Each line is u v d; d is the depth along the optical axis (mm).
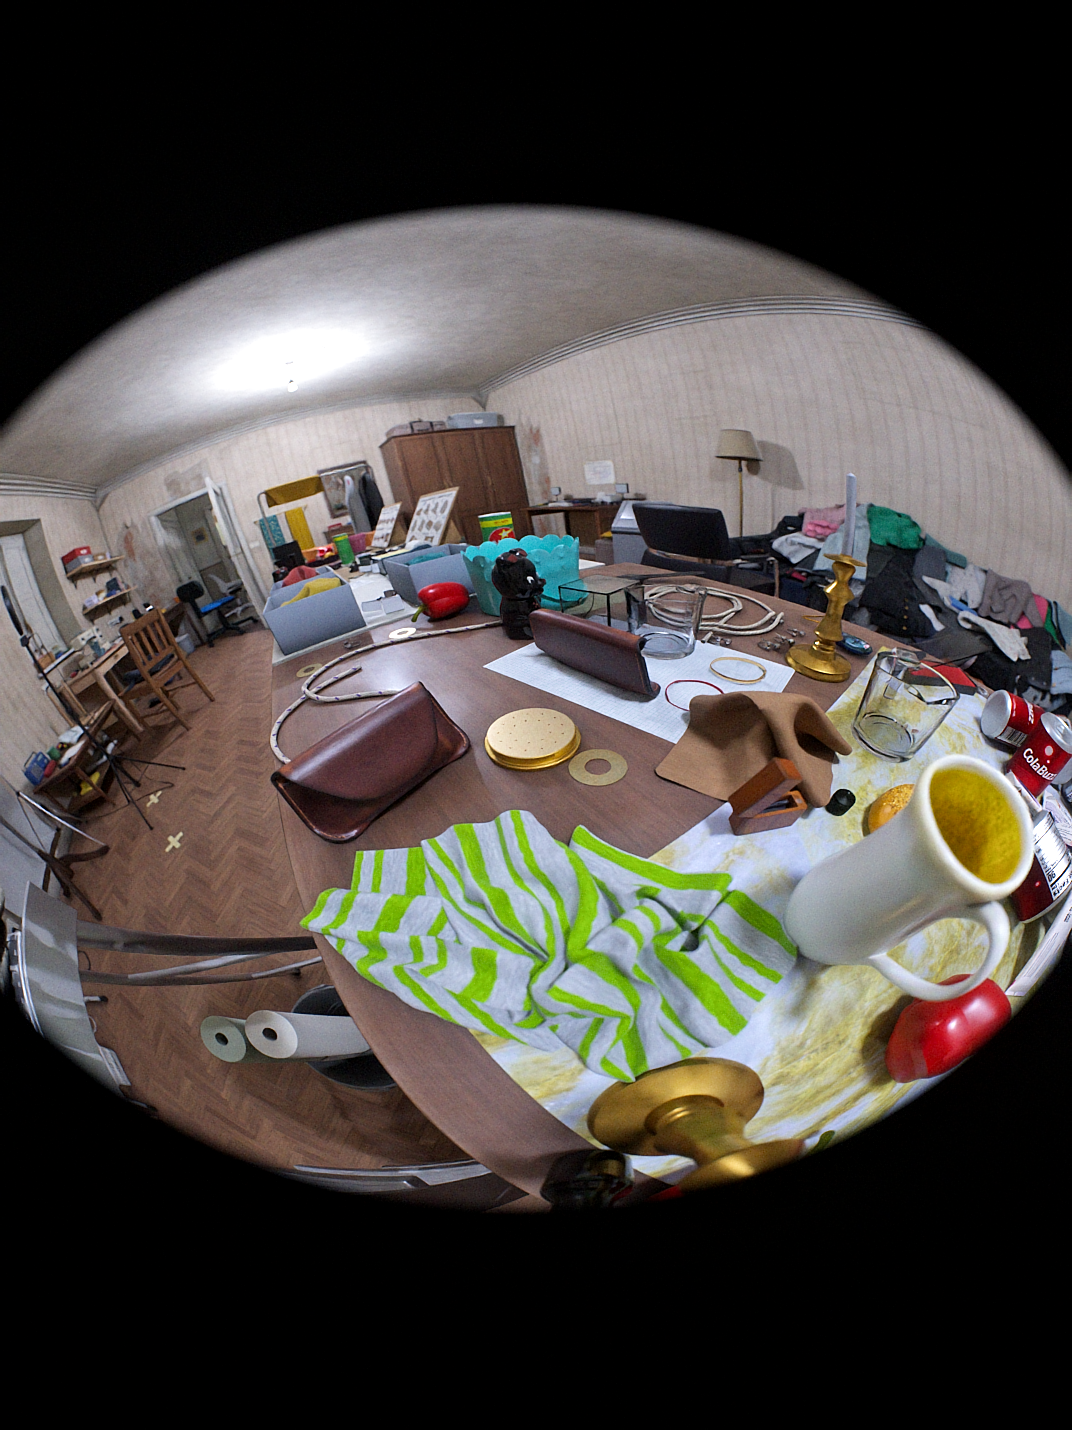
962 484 642
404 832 256
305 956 708
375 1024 127
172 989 493
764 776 180
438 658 491
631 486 2928
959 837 77
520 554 450
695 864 201
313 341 1057
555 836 239
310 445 2992
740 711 256
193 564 3979
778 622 453
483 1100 81
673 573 663
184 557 3677
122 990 390
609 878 185
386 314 932
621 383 2049
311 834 259
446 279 569
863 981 93
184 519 3552
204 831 1125
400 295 693
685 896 176
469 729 352
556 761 293
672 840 221
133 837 1080
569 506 3019
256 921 796
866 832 182
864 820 190
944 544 1038
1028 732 137
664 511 1252
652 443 2387
